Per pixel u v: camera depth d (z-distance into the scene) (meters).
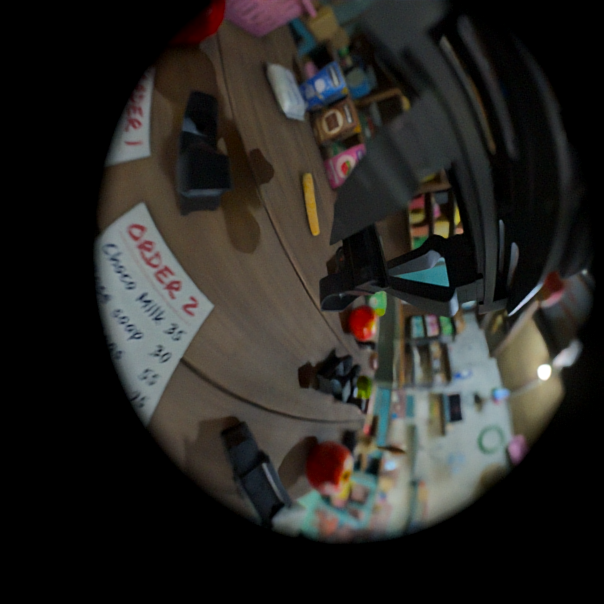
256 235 0.113
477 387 1.005
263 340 0.100
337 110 0.203
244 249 0.099
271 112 0.128
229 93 0.067
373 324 0.253
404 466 0.633
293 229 0.165
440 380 1.287
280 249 0.141
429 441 0.795
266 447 0.053
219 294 0.072
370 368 0.398
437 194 1.176
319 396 0.147
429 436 0.855
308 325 0.164
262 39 0.076
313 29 0.356
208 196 0.054
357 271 0.076
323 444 0.097
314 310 0.182
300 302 0.159
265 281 0.116
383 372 1.204
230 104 0.073
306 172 0.205
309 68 0.729
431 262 0.088
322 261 0.222
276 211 0.140
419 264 0.091
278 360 0.108
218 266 0.074
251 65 0.079
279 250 0.139
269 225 0.129
